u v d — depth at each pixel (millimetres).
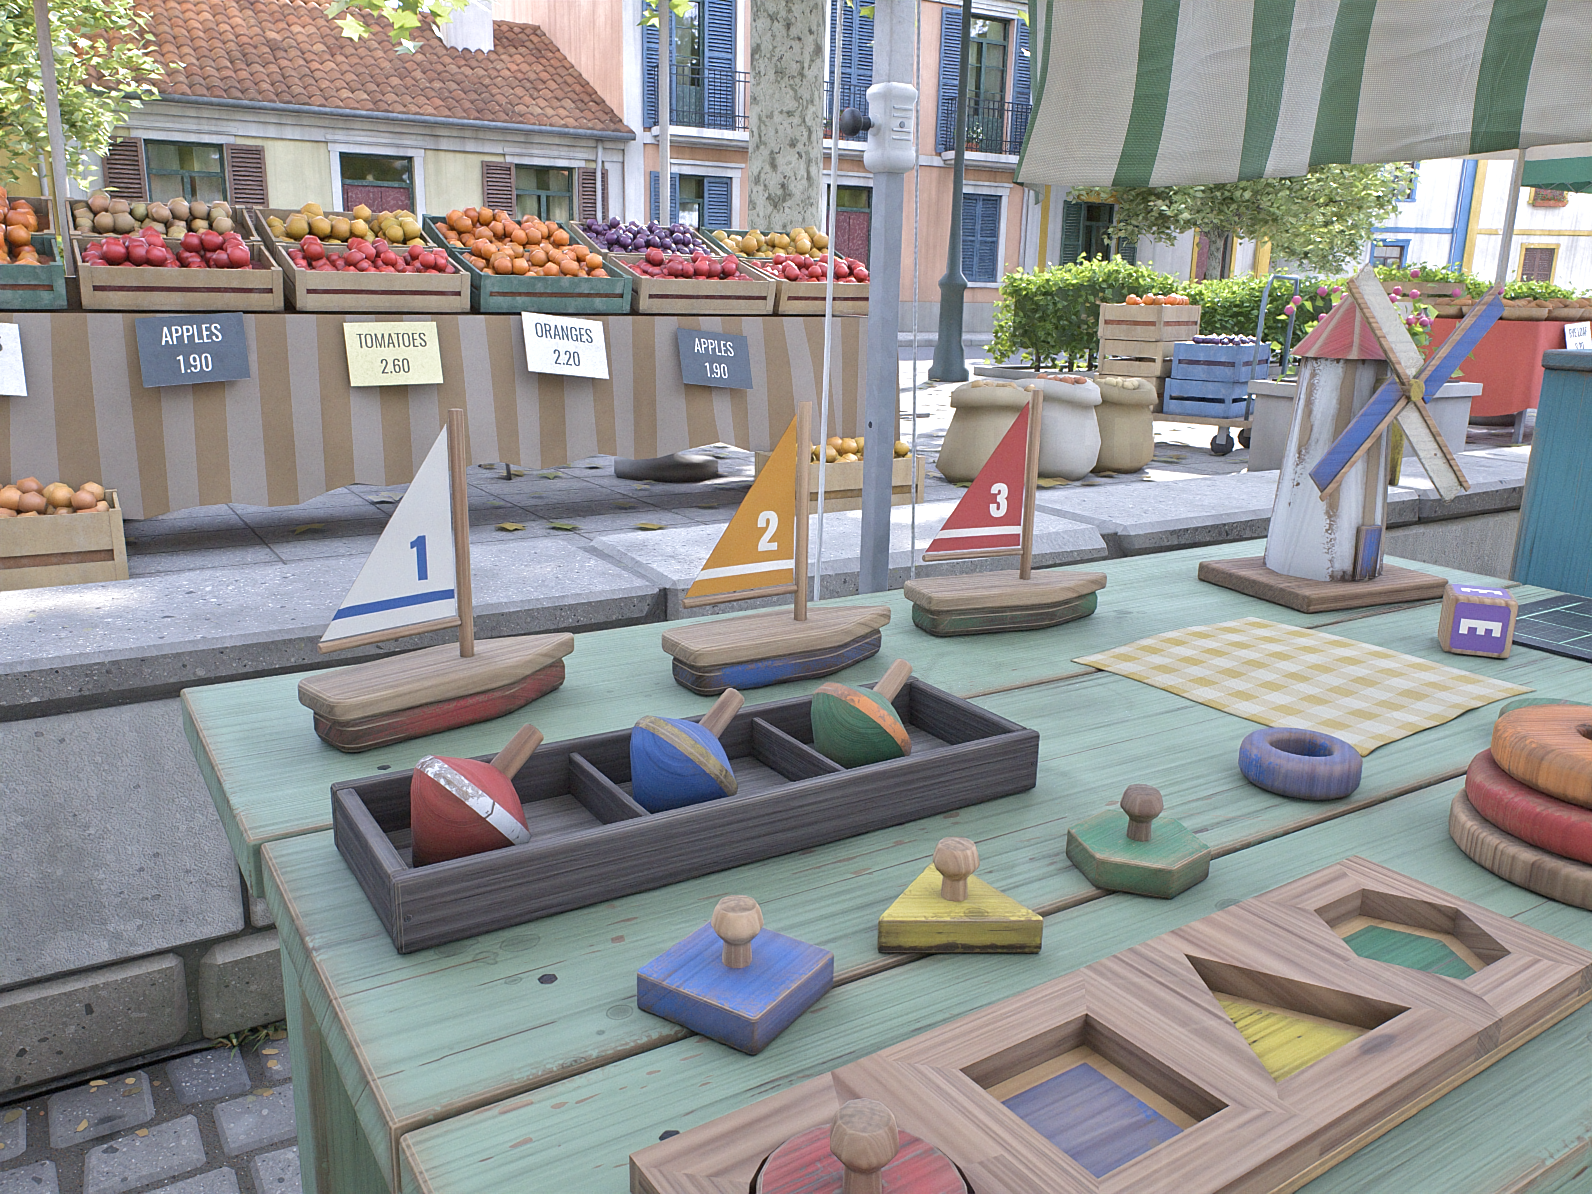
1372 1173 336
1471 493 2668
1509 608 804
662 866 480
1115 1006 381
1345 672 778
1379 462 944
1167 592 977
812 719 586
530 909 453
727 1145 316
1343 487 943
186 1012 1451
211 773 606
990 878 498
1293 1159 323
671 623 858
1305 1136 324
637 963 430
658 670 754
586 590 1611
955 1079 344
